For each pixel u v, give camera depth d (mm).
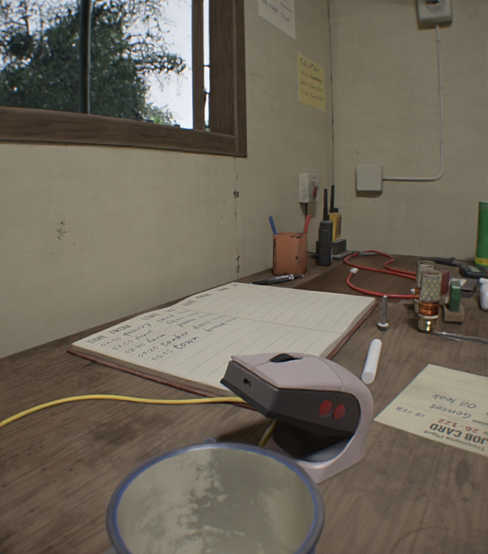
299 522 162
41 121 502
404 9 1153
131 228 670
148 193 694
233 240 928
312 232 1298
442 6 1049
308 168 1233
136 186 669
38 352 494
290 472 165
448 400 355
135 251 683
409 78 1201
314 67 1214
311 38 1186
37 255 527
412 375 416
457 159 1173
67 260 570
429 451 283
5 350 495
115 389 401
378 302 691
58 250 556
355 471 269
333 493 248
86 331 578
